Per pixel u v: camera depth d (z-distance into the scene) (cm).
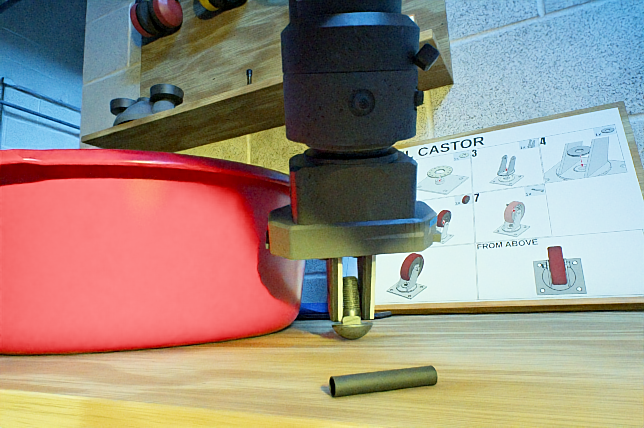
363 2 24.6
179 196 32.5
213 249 33.8
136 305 31.2
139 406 15.6
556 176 63.6
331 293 32.4
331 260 31.2
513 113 74.2
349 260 72.2
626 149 61.1
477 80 77.7
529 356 22.0
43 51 320.6
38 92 309.8
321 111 25.7
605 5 70.1
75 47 344.0
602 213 58.2
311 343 32.3
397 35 24.7
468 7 80.3
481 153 71.3
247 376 19.9
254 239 36.4
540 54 73.5
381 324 48.0
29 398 18.4
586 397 13.6
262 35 100.3
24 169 30.7
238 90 80.4
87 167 30.7
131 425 15.6
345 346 29.5
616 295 52.7
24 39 308.9
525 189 64.7
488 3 78.8
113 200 31.0
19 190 30.7
